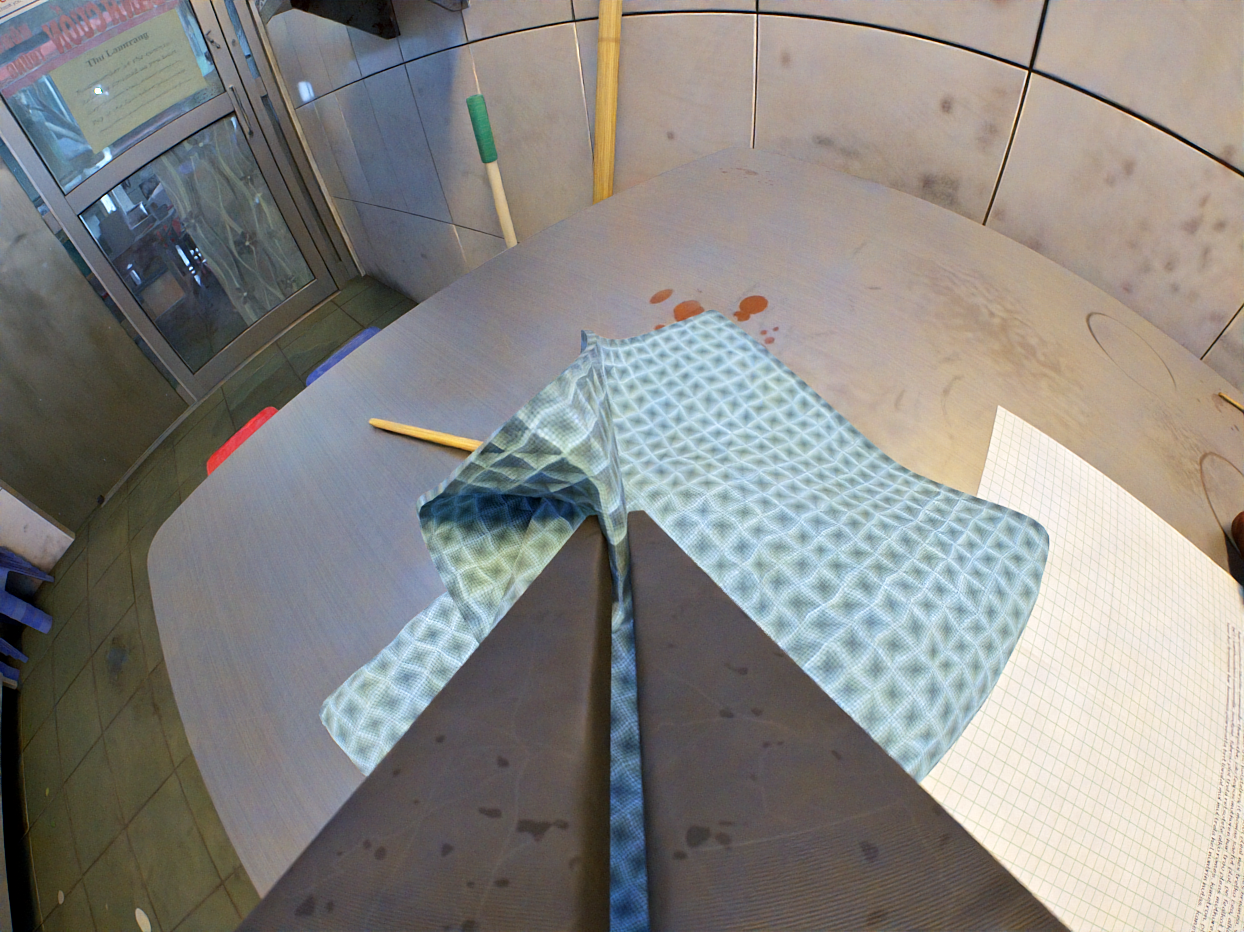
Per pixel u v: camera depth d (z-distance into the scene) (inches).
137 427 46.27
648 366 7.20
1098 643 3.76
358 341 36.73
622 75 16.60
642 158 19.79
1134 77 4.51
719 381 6.91
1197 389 6.04
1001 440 5.87
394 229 46.58
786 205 11.10
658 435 6.37
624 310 8.43
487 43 19.02
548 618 2.54
